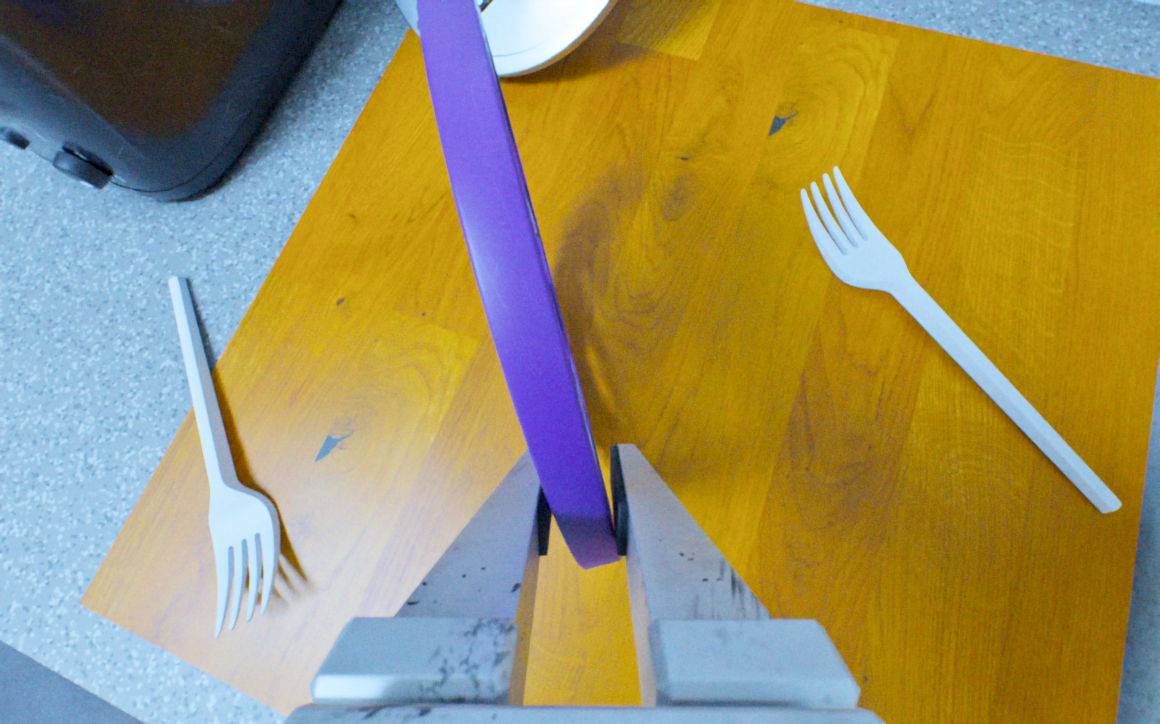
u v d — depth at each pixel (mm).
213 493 250
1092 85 286
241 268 300
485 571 79
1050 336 251
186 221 312
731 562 235
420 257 290
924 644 220
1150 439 255
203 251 305
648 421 255
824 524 236
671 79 310
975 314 257
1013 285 259
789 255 273
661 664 59
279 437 268
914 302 249
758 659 58
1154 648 221
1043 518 230
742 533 238
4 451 280
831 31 310
